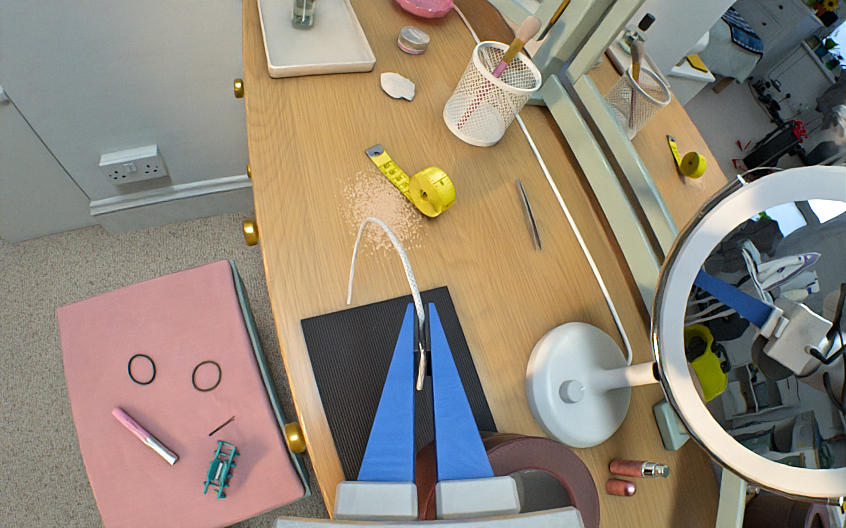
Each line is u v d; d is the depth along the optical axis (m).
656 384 0.384
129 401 0.422
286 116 0.353
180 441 0.431
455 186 0.390
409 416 0.115
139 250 0.898
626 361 0.381
